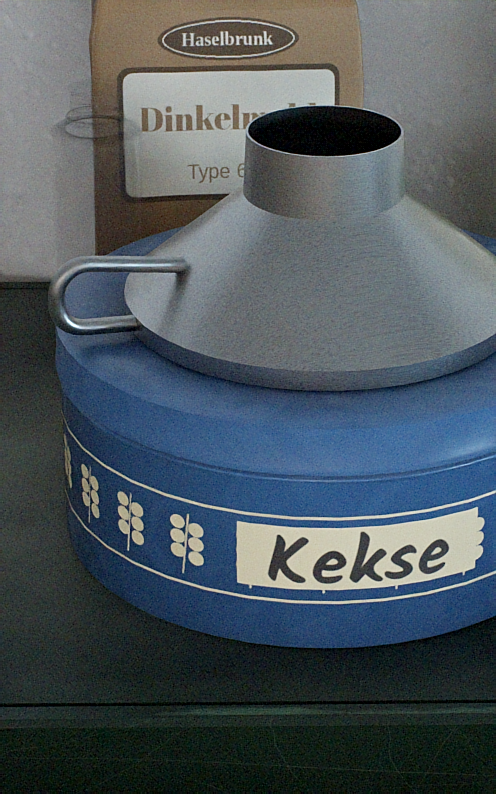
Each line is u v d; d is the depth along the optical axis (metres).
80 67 0.979
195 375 0.724
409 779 0.702
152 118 0.884
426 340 0.720
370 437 0.693
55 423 0.879
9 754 0.696
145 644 0.732
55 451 0.857
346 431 0.691
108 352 0.740
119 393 0.718
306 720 0.693
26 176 1.001
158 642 0.733
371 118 0.766
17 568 0.776
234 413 0.697
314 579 0.716
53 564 0.779
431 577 0.723
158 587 0.740
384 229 0.735
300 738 0.695
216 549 0.720
